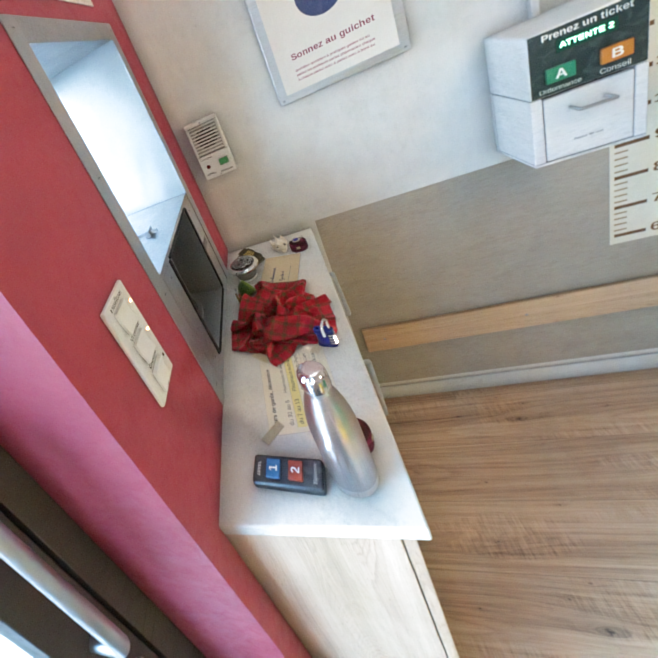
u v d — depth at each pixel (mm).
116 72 985
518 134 917
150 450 503
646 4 722
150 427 521
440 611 596
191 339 761
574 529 1020
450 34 934
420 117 1038
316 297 919
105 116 1052
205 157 1202
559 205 1065
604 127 830
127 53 1037
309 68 1029
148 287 664
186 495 549
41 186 476
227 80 1105
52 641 500
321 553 587
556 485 1108
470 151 1050
